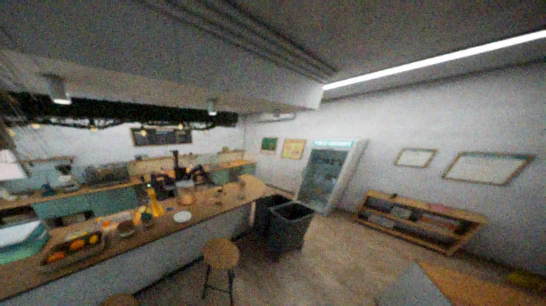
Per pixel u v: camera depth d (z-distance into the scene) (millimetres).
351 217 2411
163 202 1731
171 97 924
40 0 403
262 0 608
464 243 1650
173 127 3037
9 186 2035
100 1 463
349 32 812
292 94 1188
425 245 1730
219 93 854
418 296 906
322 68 1198
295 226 1423
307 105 1377
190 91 805
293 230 1459
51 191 2044
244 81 879
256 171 4221
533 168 1283
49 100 1014
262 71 929
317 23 741
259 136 3834
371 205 2252
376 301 1210
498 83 1324
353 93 2087
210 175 3369
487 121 1401
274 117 1463
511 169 1351
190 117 1631
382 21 736
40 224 1085
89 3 452
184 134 3203
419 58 1117
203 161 3663
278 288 1326
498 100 1340
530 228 1346
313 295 1263
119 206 2431
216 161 4043
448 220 1605
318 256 1661
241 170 3940
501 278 1378
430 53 1048
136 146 2748
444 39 890
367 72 1362
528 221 1347
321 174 2494
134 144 2716
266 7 642
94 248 833
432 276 871
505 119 1333
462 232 1591
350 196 2453
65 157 2194
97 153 2470
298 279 1404
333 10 664
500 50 1025
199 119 1725
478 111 1425
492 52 1050
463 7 661
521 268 1419
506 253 1464
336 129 2411
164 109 1469
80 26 458
